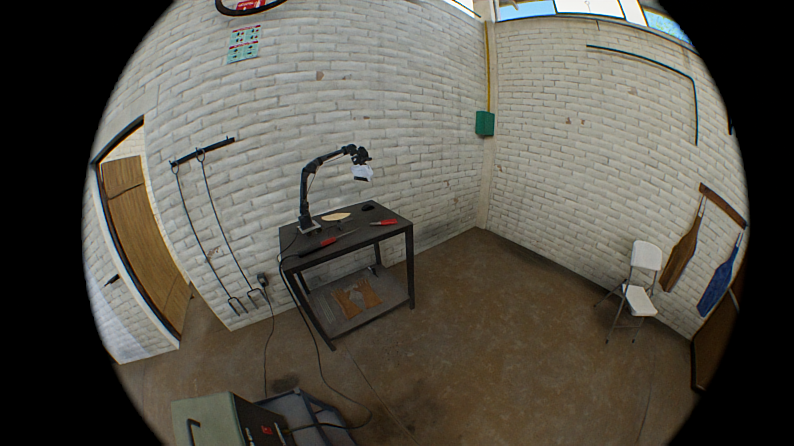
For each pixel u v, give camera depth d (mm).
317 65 898
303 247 951
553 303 1496
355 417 751
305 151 1147
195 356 670
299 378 925
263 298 1278
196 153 598
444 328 1407
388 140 1524
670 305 655
